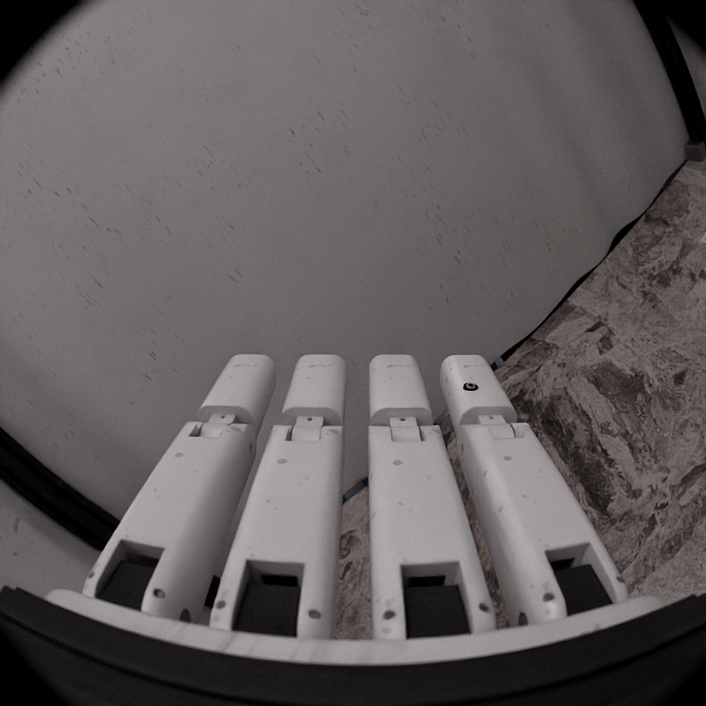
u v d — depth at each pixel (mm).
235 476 73
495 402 91
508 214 482
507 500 60
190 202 359
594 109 464
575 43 404
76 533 398
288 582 56
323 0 306
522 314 551
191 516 55
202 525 55
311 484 64
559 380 482
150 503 56
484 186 456
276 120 361
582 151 495
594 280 551
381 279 471
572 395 455
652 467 329
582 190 507
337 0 310
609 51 431
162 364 424
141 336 403
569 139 474
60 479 402
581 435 412
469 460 79
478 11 357
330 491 63
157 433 440
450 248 483
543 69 424
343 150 396
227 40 303
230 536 538
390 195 434
